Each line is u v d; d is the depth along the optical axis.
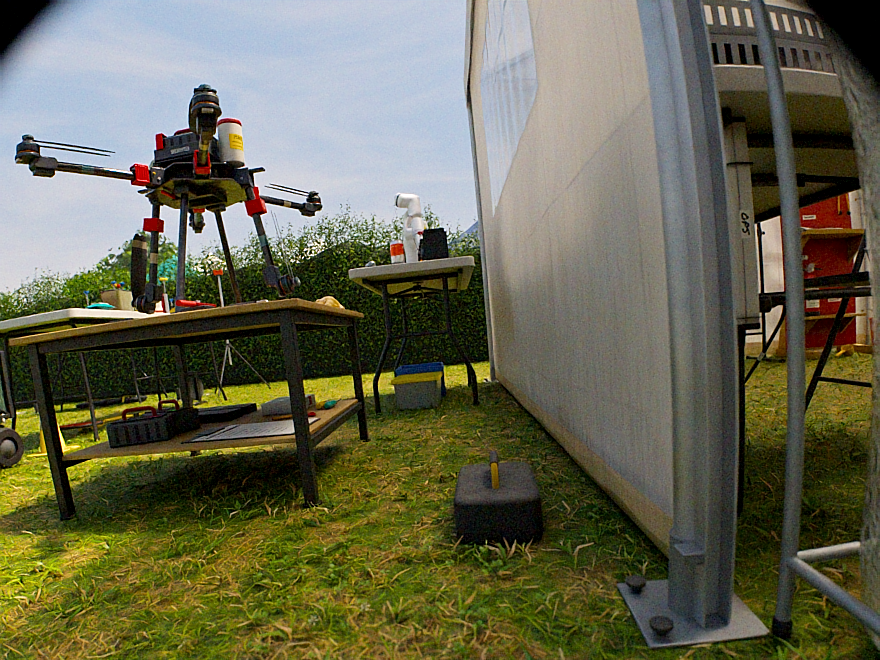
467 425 1.984
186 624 0.677
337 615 0.678
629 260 0.738
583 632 0.582
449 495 1.112
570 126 0.961
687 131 0.475
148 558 0.925
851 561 0.632
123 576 0.848
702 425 0.522
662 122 0.505
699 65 0.480
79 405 4.952
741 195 0.715
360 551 0.886
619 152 0.719
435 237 2.325
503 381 2.974
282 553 0.885
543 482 1.137
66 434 2.982
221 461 1.707
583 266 0.994
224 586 0.790
